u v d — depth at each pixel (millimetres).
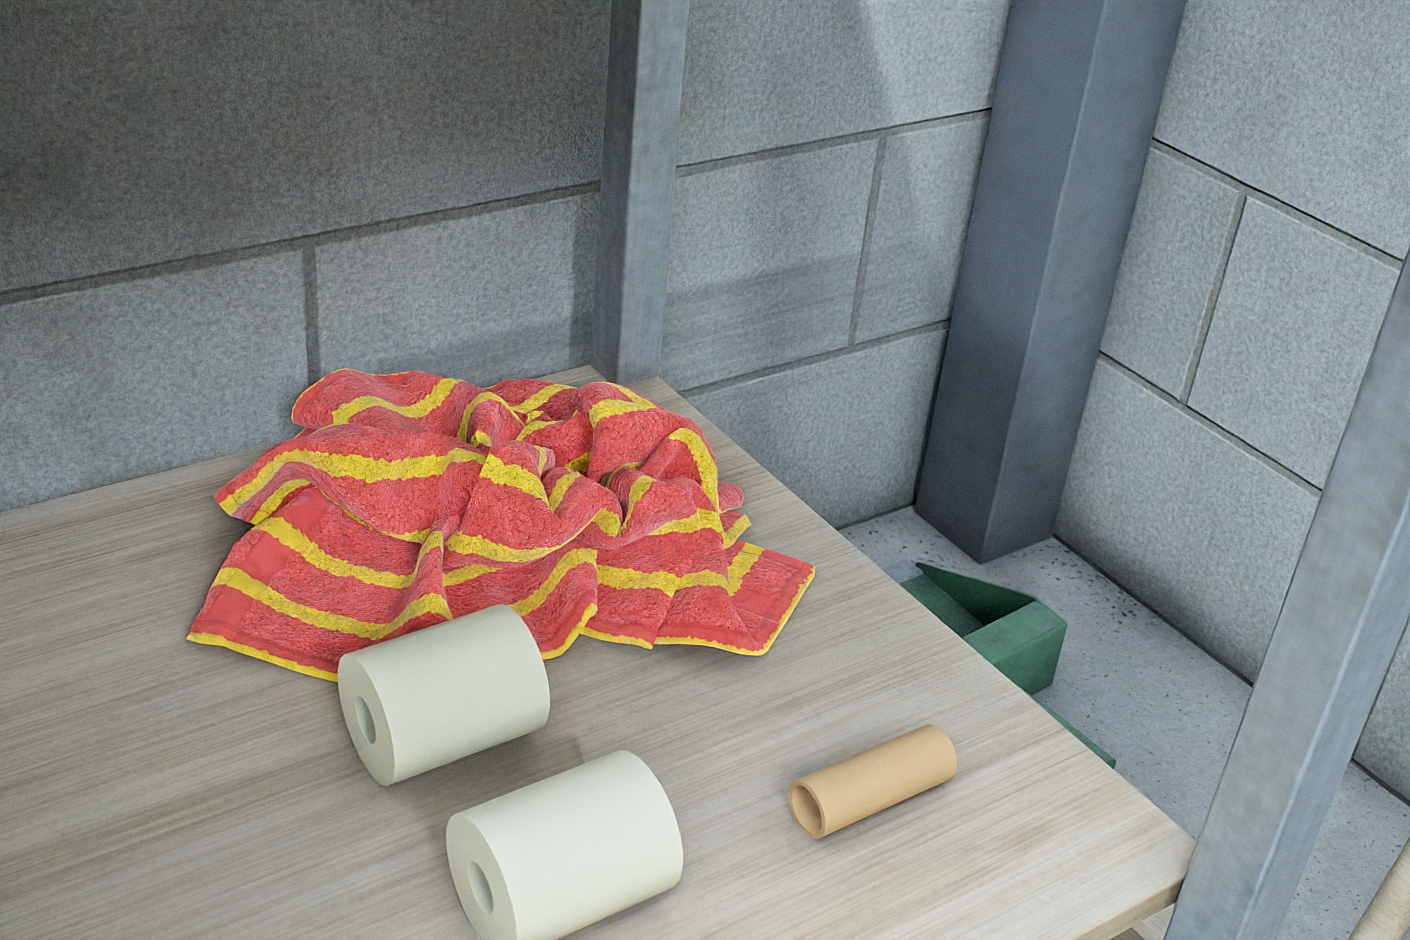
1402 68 1197
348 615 974
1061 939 817
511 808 766
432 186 1157
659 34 1089
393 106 1108
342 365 1190
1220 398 1414
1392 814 1343
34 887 791
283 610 968
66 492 1117
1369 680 744
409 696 834
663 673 960
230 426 1163
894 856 854
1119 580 1573
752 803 878
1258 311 1358
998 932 817
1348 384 1302
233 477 1090
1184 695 1448
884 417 1568
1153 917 1075
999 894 838
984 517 1562
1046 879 849
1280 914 833
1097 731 1399
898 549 1598
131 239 1051
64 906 783
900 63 1348
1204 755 1385
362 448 1006
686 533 1008
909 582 1550
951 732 938
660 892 798
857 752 918
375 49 1079
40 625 951
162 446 1140
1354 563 705
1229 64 1322
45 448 1091
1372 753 1371
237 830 832
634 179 1138
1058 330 1466
